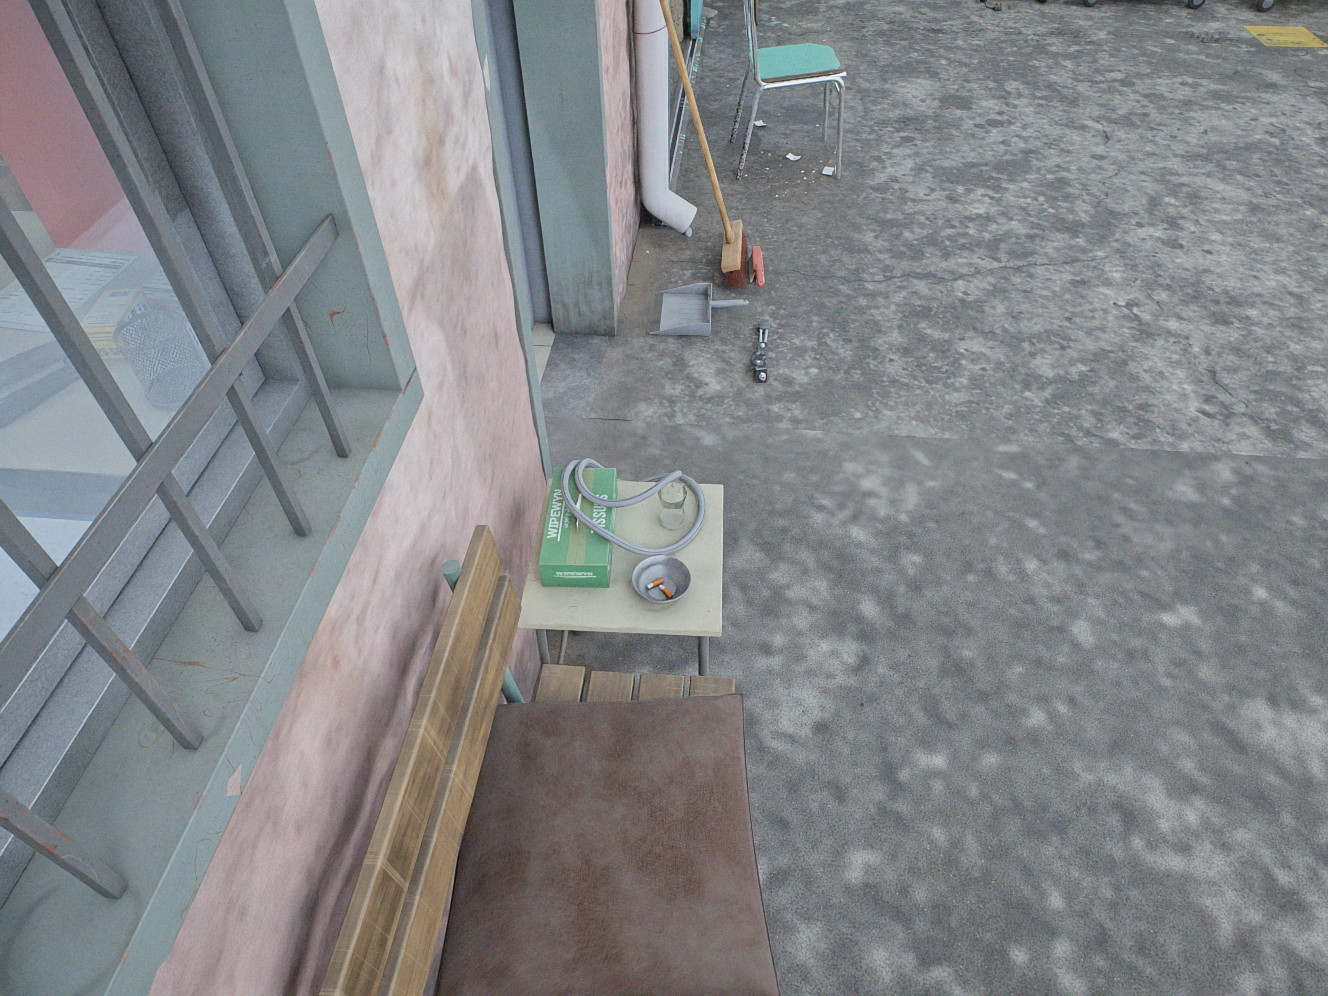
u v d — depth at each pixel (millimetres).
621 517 1535
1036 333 2769
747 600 2017
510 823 1076
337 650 890
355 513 888
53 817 634
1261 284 2957
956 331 2779
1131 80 4287
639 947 985
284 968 795
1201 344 2716
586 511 1460
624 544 1411
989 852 1597
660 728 1169
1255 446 2377
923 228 3256
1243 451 2364
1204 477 2291
